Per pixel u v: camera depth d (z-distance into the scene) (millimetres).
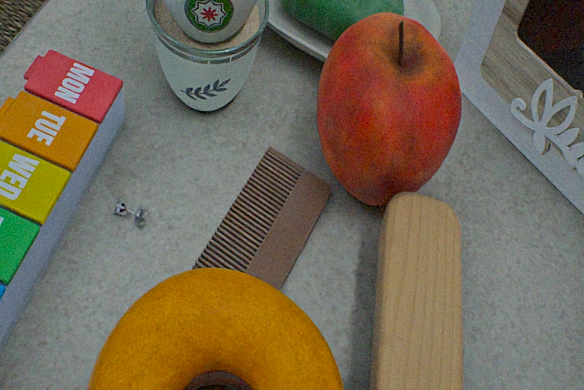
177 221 327
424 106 296
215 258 316
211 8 305
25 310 292
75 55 374
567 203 369
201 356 257
